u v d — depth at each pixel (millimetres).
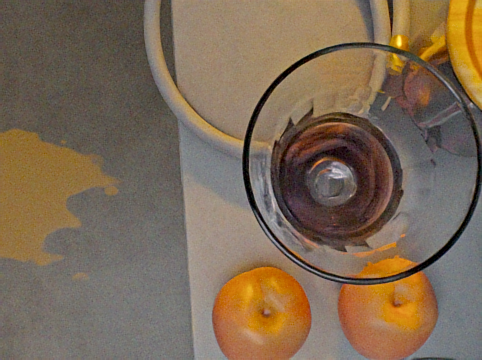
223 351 559
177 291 1508
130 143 1533
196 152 626
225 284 574
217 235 620
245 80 631
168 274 1511
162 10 1556
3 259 1513
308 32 634
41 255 1514
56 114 1538
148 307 1505
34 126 1535
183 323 1503
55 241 1516
